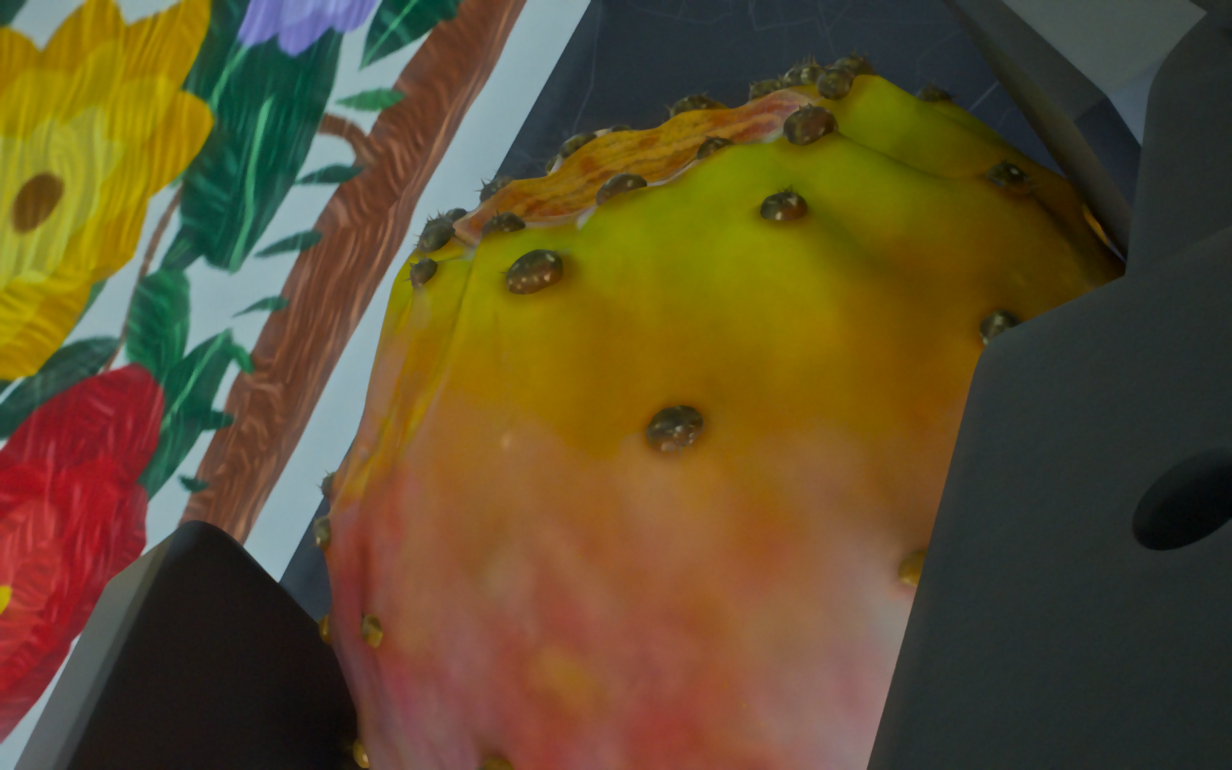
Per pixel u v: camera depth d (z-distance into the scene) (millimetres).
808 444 81
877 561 79
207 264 213
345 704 110
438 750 89
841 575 79
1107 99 62
